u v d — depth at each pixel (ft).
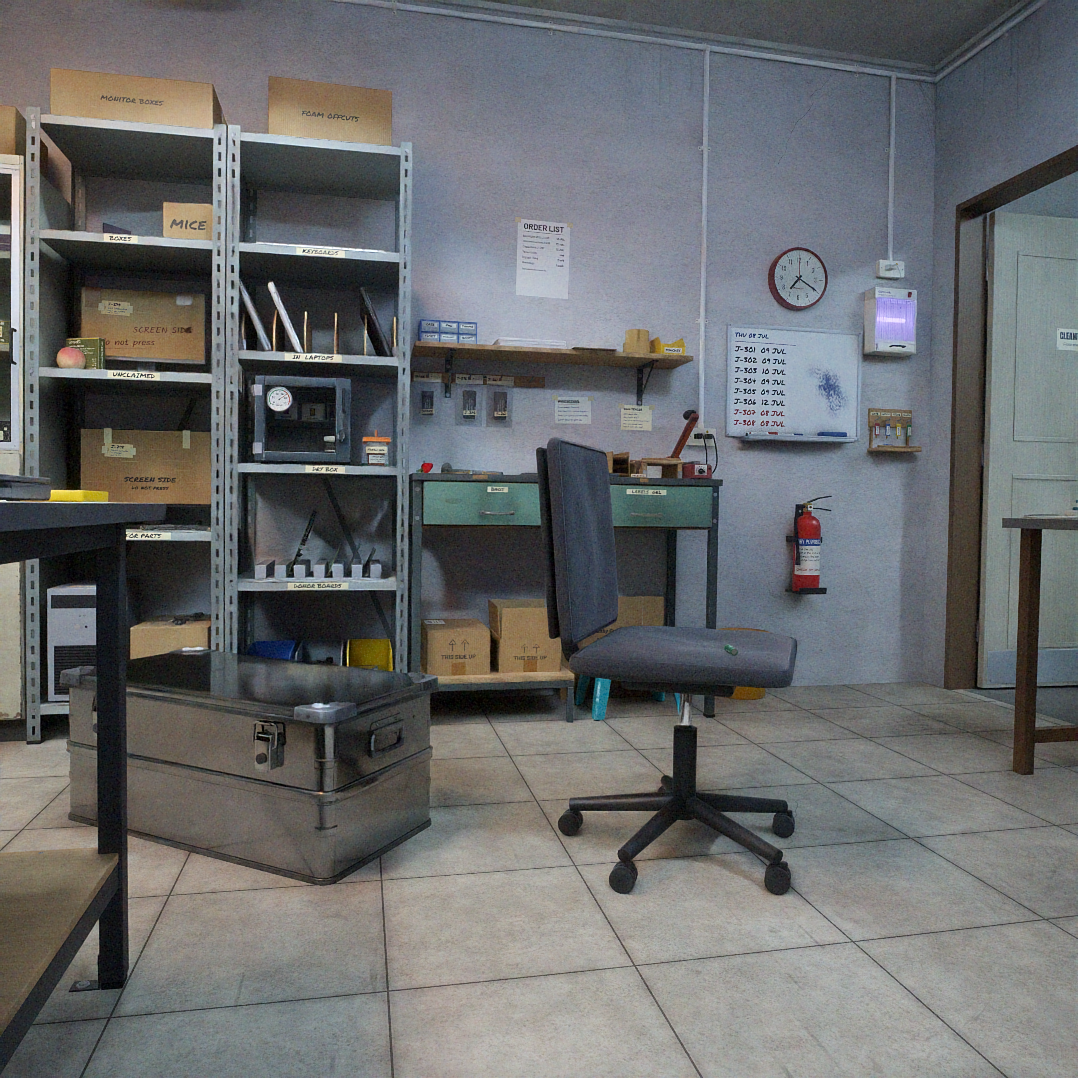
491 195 10.809
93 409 9.909
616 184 11.149
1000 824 6.686
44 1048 3.765
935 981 4.424
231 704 5.732
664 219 11.303
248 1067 3.673
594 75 11.041
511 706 10.501
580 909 5.198
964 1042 3.907
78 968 4.429
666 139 11.274
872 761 8.361
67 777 7.517
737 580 11.687
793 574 11.642
